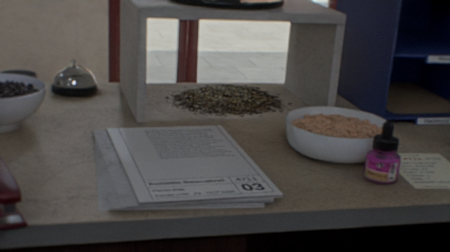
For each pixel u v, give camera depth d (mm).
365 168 1041
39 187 930
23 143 1079
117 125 1192
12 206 808
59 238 846
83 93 1330
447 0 1476
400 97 1443
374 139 1025
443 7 1491
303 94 1412
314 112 1204
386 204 962
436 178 1067
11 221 818
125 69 1328
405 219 975
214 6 1191
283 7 1269
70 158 1035
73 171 990
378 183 1030
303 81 1409
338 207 941
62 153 1052
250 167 1019
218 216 893
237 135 1190
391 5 1252
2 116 1075
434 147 1207
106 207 887
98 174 986
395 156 1025
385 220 966
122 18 1340
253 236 1648
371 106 1342
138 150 1051
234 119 1273
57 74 1332
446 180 1063
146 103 1325
